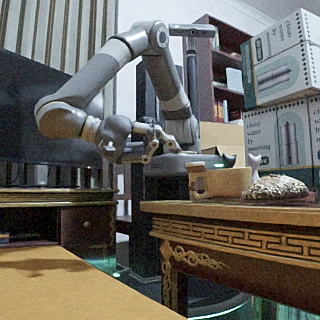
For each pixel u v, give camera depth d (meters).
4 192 1.149
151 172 1.072
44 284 0.518
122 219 1.614
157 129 0.662
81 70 0.683
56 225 1.304
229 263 0.478
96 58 0.701
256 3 3.103
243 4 3.112
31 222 1.605
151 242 1.111
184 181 1.217
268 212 0.384
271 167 1.043
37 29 1.915
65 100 0.645
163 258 0.638
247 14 3.216
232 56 2.434
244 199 0.492
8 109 1.270
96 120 0.655
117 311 0.405
